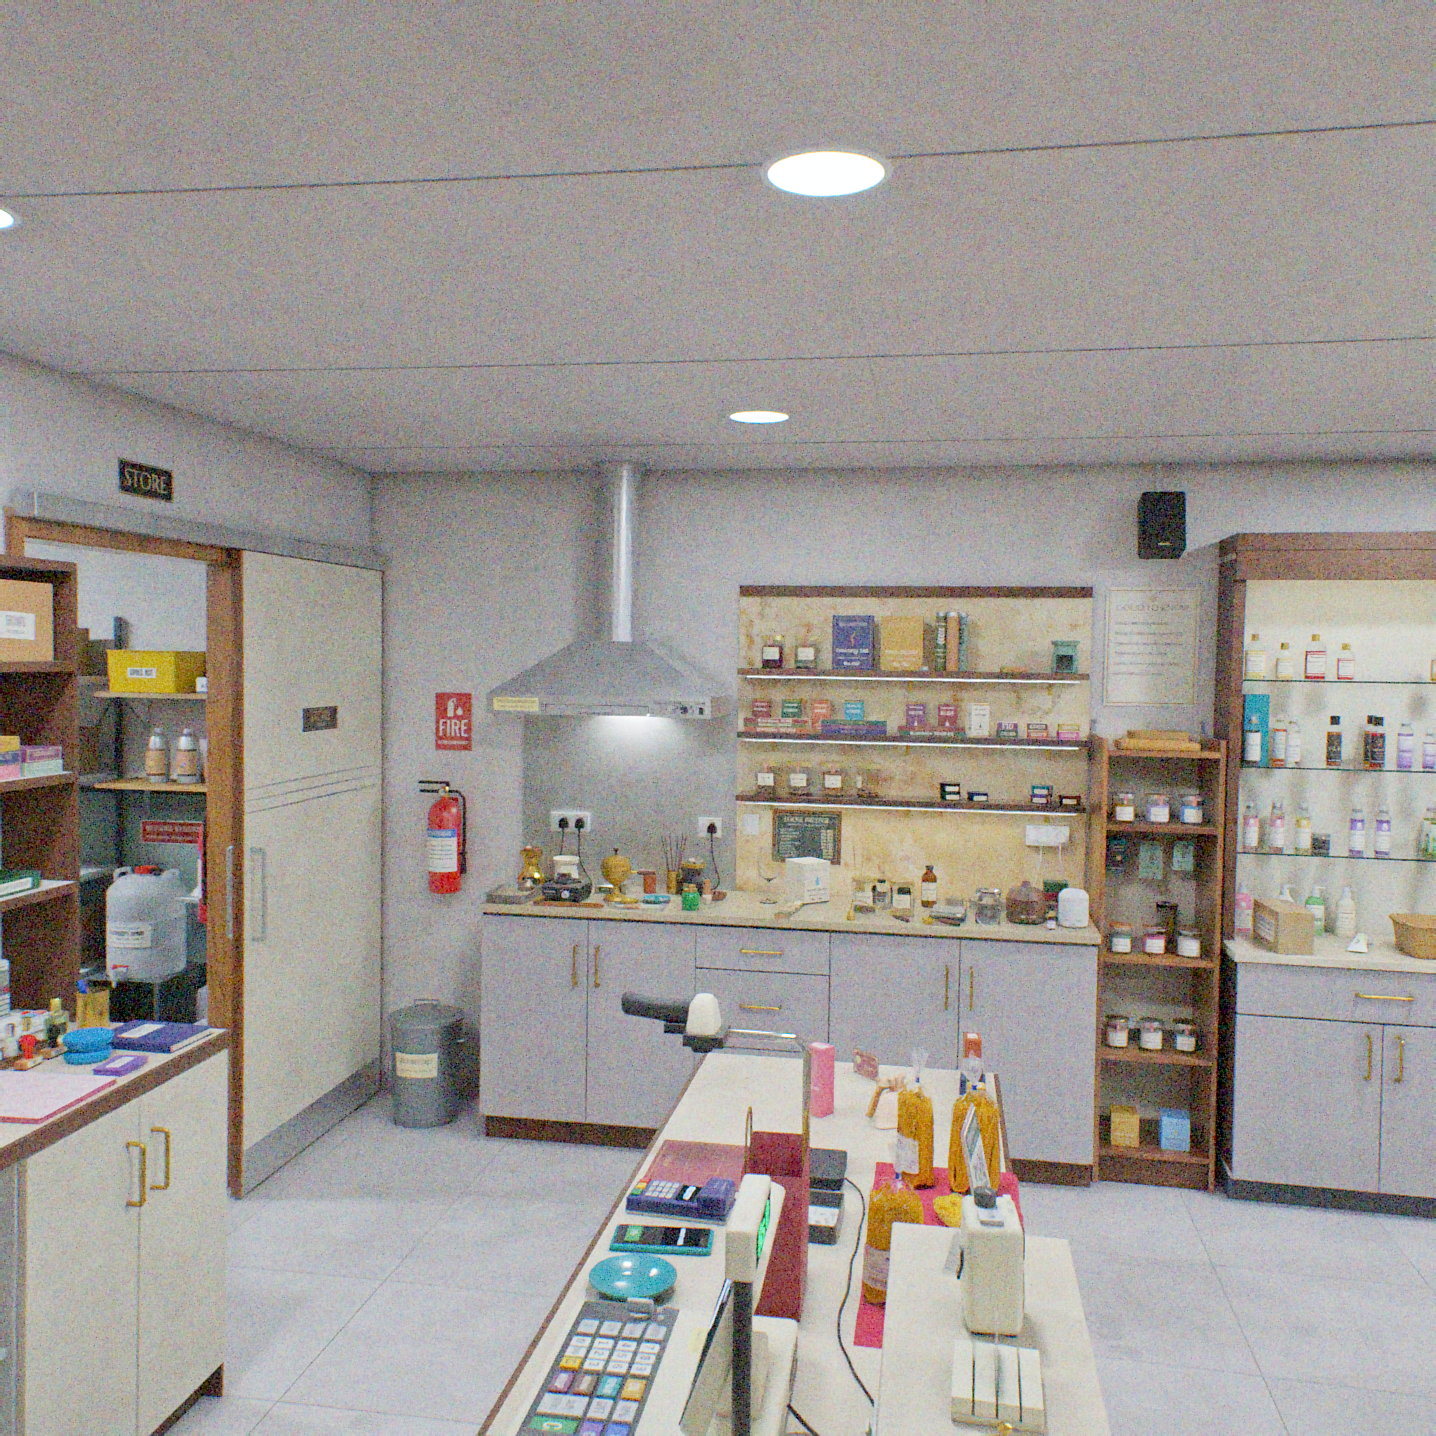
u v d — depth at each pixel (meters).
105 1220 2.683
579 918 4.677
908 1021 4.466
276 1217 4.142
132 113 1.754
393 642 5.239
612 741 5.092
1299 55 1.539
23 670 2.961
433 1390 3.195
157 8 1.468
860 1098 2.640
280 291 2.598
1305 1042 4.274
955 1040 4.441
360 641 5.013
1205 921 4.543
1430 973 4.200
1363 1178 4.263
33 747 3.077
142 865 5.478
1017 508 4.787
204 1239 3.045
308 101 1.699
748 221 2.128
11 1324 2.463
